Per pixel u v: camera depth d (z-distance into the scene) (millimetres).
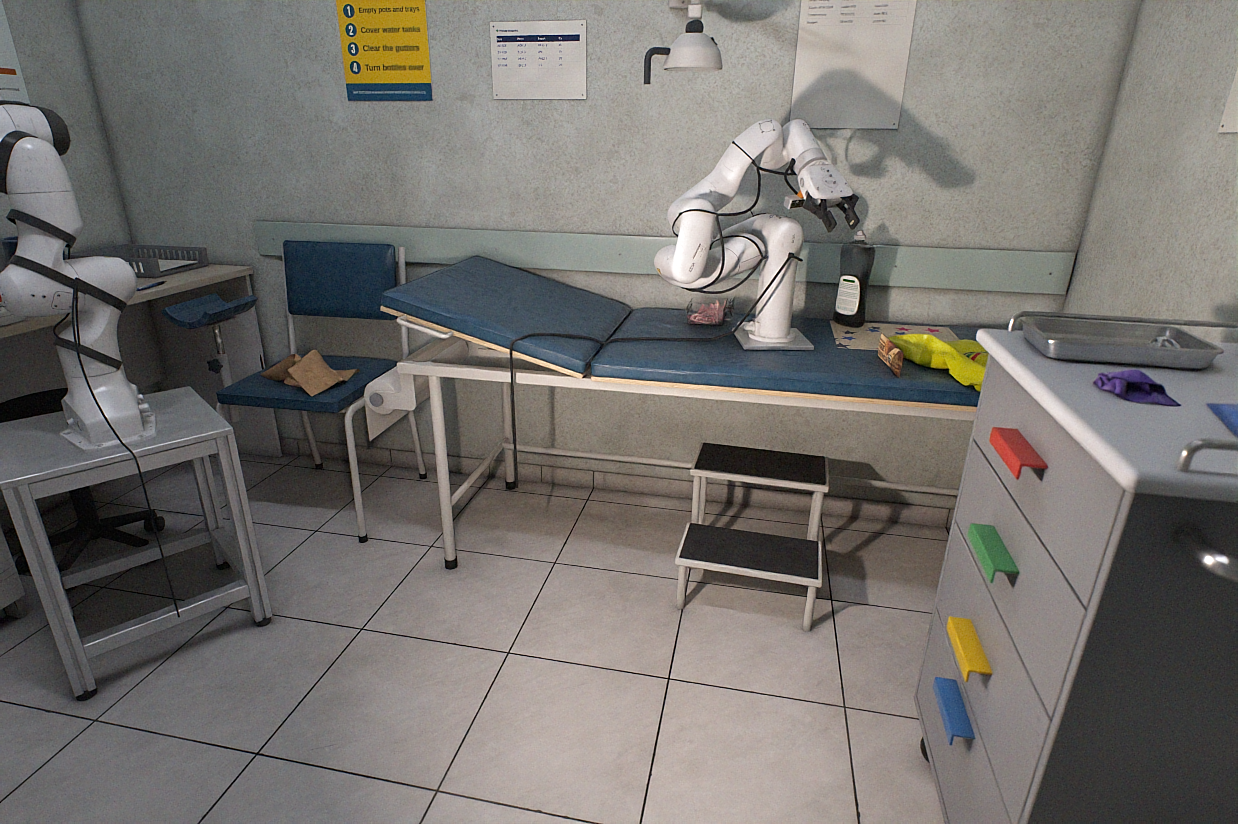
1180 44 1549
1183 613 740
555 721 1547
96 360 1538
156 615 1657
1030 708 896
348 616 1875
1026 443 974
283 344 2638
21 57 2179
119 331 2541
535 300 2033
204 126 2387
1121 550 729
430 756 1456
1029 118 1877
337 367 2314
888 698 1620
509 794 1374
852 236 2077
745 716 1565
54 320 1829
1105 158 1850
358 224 2397
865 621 1878
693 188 1675
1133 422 793
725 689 1641
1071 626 808
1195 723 783
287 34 2214
